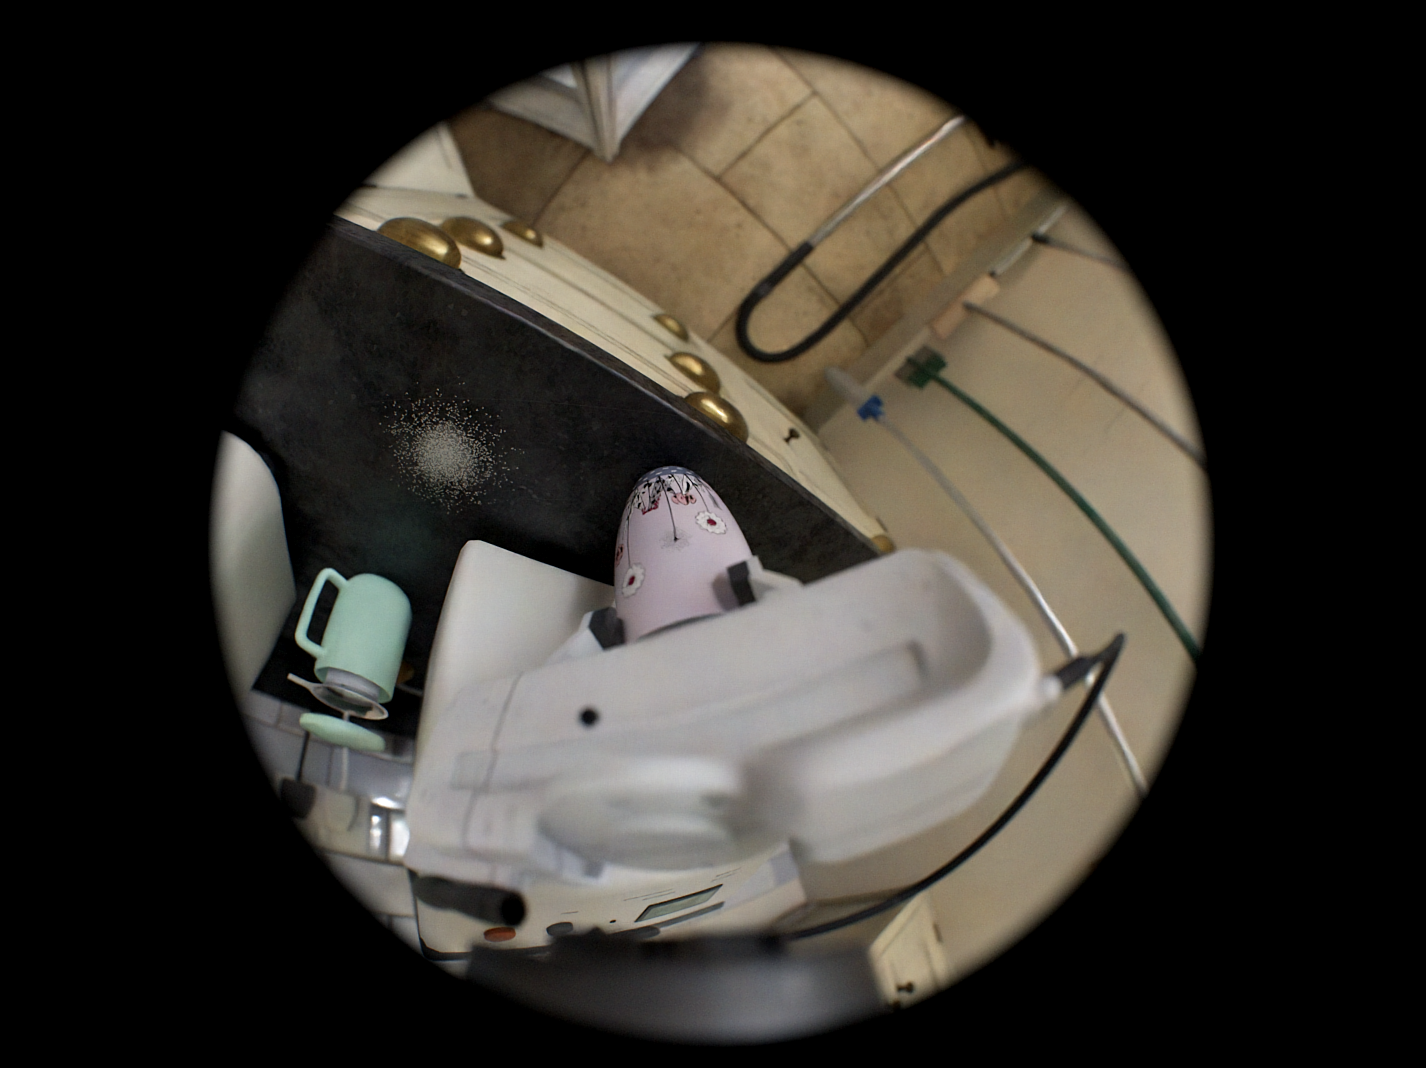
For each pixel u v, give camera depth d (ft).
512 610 0.746
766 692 0.280
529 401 0.650
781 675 0.287
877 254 2.845
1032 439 2.136
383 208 0.610
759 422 1.914
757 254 2.768
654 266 2.704
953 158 1.962
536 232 1.465
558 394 0.657
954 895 1.428
